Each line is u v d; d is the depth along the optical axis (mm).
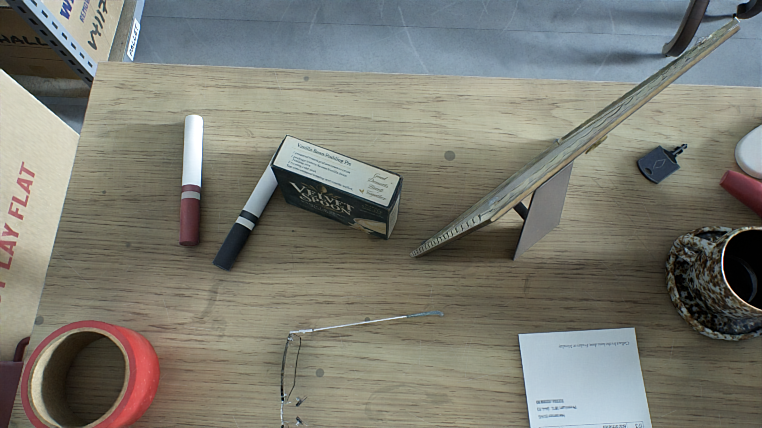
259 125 571
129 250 530
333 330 505
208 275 522
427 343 501
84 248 531
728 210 538
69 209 544
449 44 1652
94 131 570
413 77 588
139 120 574
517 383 489
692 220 535
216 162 558
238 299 514
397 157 559
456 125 569
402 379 491
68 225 539
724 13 1678
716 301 471
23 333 1201
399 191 460
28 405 441
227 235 520
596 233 532
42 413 442
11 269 1153
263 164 557
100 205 545
